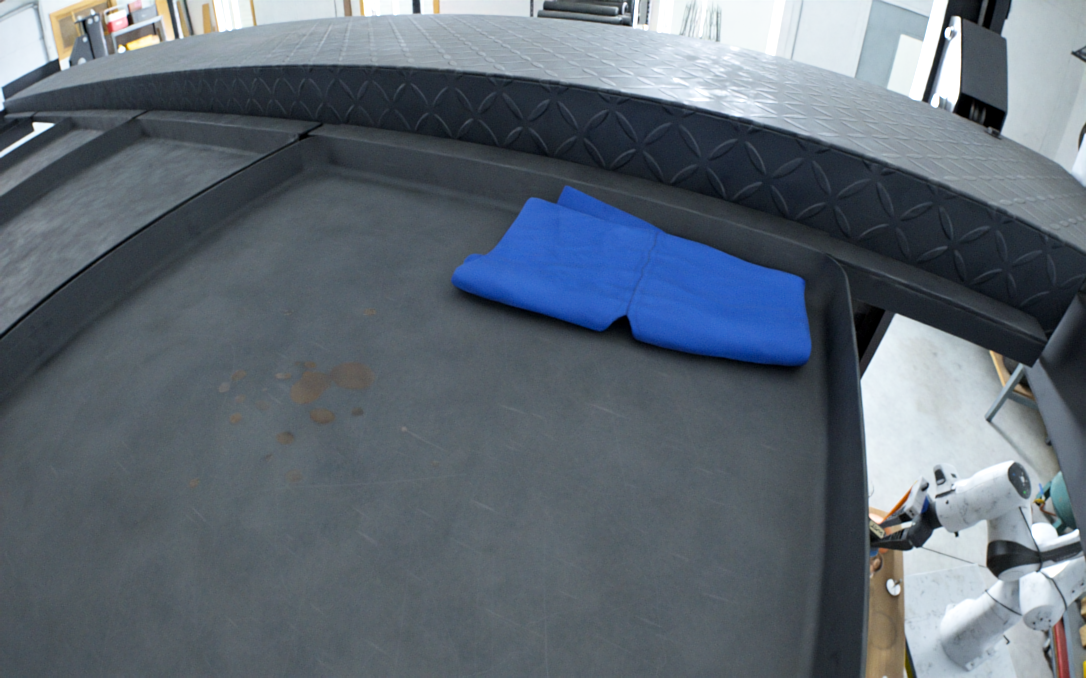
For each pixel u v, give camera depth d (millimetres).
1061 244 271
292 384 281
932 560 1795
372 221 435
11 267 388
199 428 250
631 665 175
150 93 716
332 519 217
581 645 181
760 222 379
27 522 180
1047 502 1931
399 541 212
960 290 332
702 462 251
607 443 260
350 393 278
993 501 613
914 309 341
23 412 238
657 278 332
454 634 182
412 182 492
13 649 127
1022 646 1389
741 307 319
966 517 664
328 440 252
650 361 308
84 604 159
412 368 296
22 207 527
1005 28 2388
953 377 2724
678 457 253
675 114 386
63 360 281
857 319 1127
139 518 201
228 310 333
